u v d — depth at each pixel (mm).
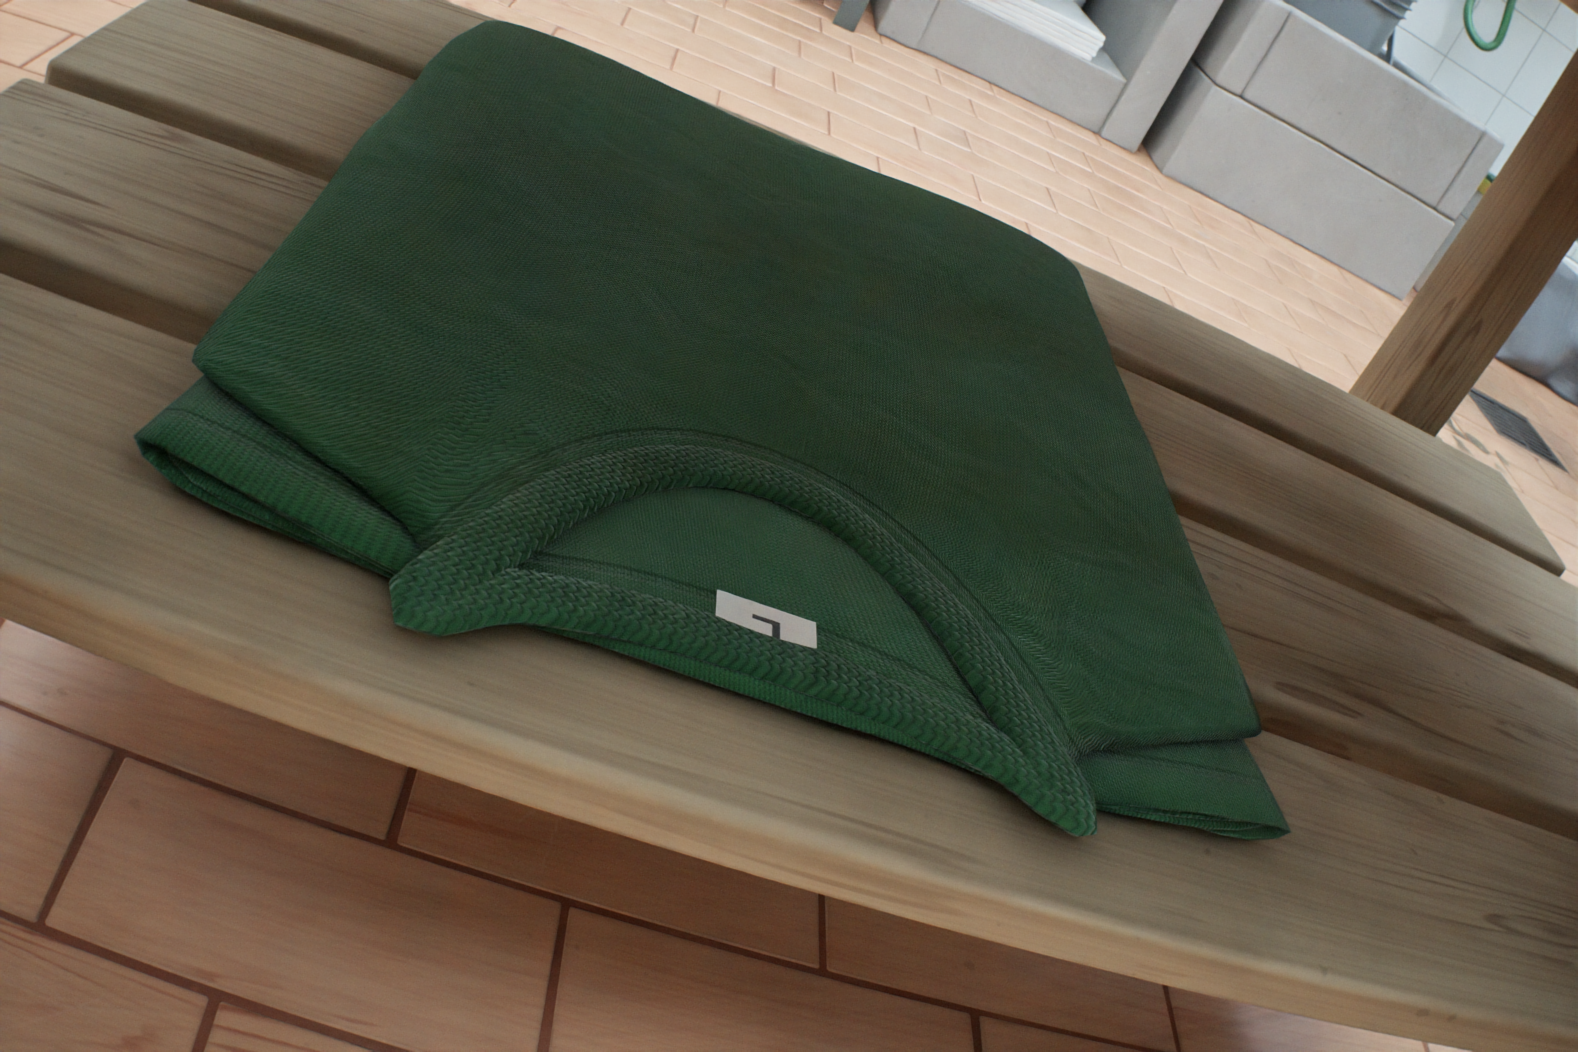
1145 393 519
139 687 464
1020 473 388
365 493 268
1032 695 311
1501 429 1619
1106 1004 546
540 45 486
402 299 323
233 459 255
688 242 423
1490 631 496
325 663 239
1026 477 387
